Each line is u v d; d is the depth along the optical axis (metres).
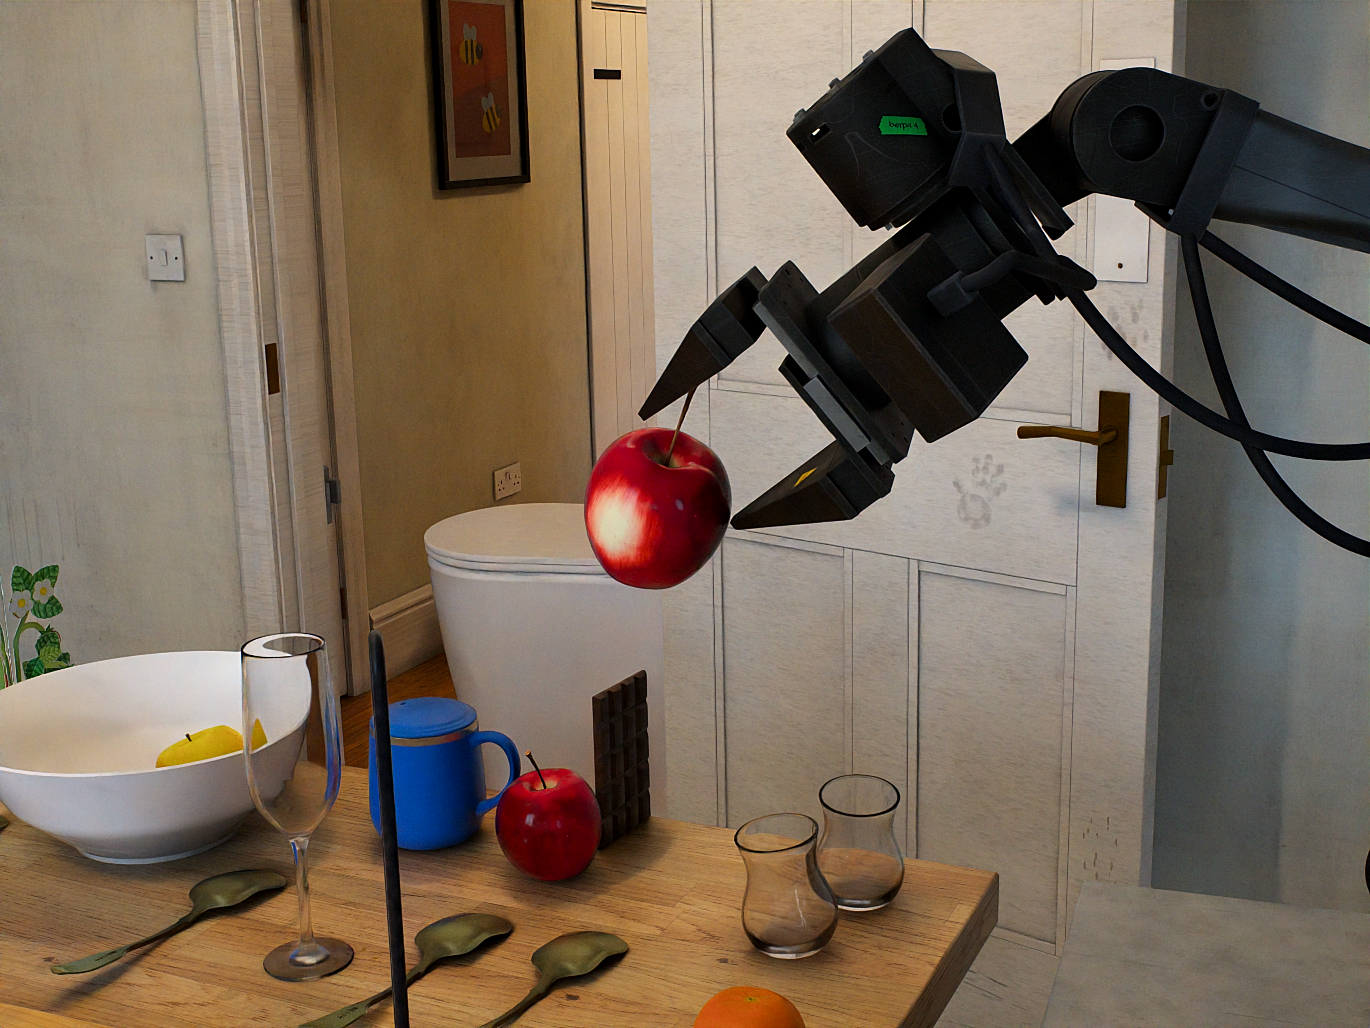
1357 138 2.352
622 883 1.220
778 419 2.627
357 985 1.083
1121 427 2.258
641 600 3.380
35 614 1.477
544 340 5.213
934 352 0.662
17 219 3.398
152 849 1.249
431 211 4.603
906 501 2.505
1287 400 2.465
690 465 0.871
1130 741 2.342
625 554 0.869
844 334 0.678
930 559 2.497
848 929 1.143
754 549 2.715
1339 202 0.761
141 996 1.074
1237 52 2.393
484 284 4.875
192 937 1.151
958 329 0.673
